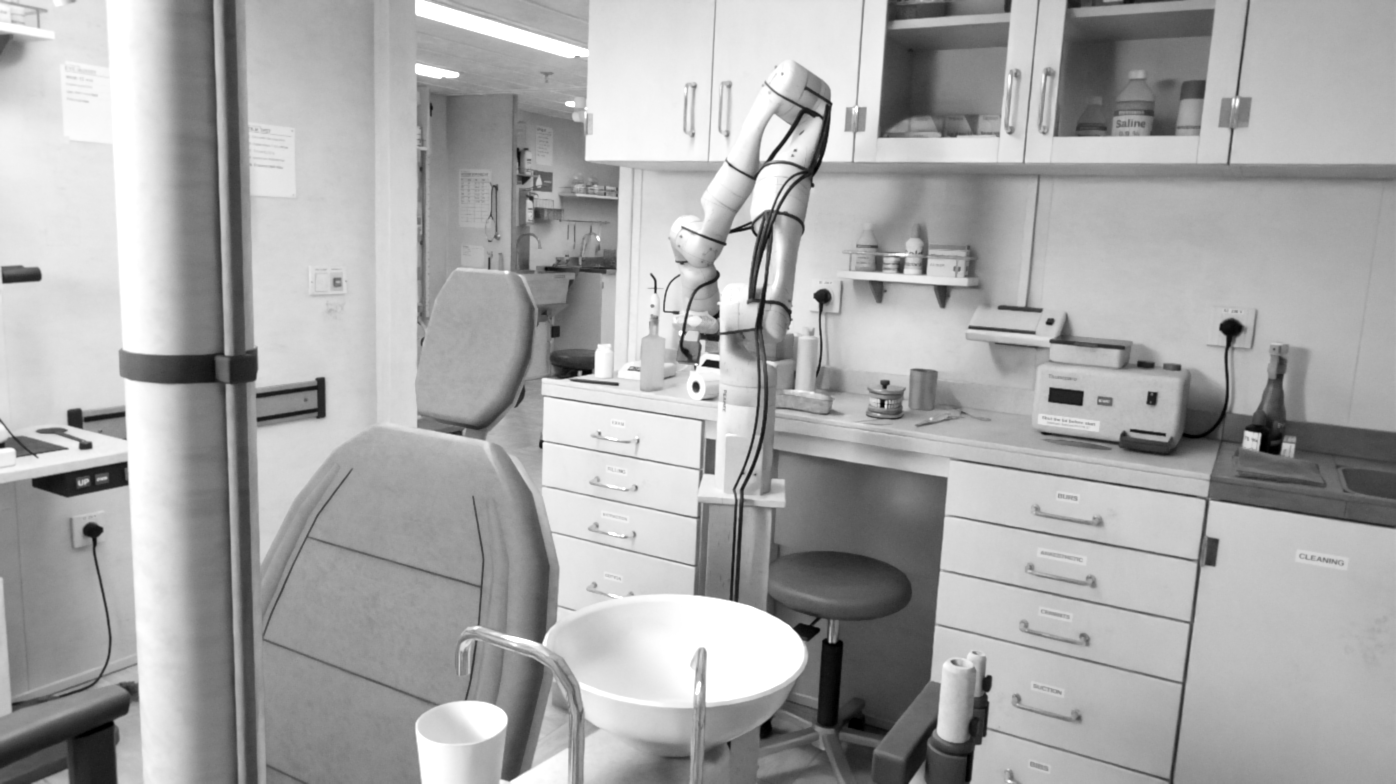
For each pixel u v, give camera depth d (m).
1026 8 1.908
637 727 0.800
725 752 0.888
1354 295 1.952
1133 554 1.783
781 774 2.336
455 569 1.171
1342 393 1.980
